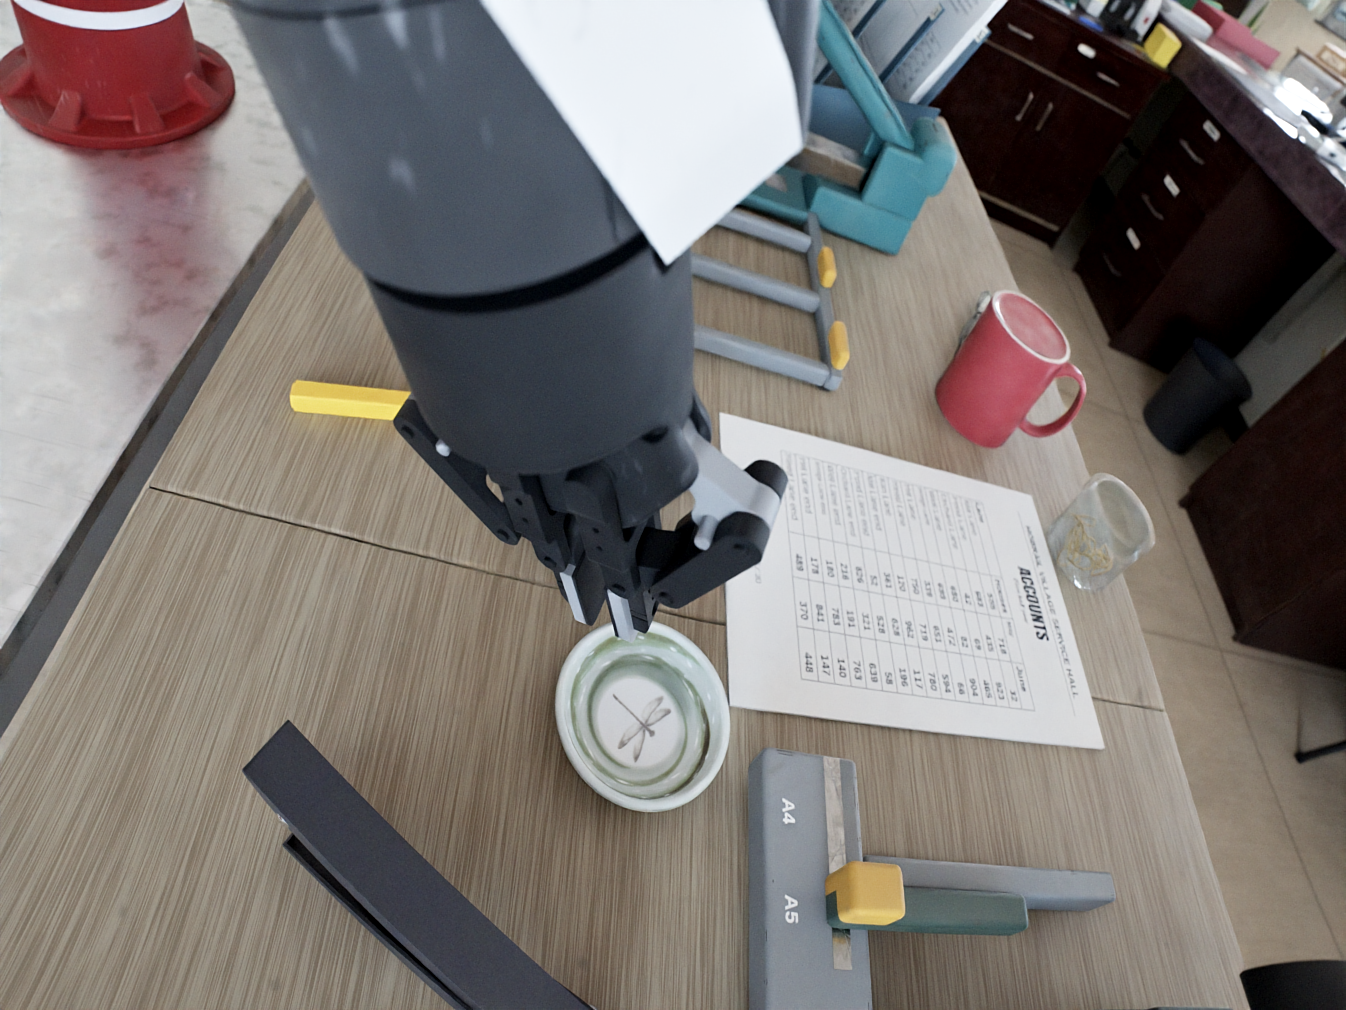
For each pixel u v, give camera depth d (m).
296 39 0.090
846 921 0.322
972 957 0.377
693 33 0.103
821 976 0.322
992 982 0.372
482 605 0.409
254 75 0.698
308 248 0.521
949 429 0.632
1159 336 2.497
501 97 0.098
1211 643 1.808
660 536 0.247
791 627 0.461
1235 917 1.346
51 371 0.443
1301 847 1.507
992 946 0.383
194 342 0.498
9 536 0.377
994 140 2.563
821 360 0.618
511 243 0.117
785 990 0.314
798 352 0.624
